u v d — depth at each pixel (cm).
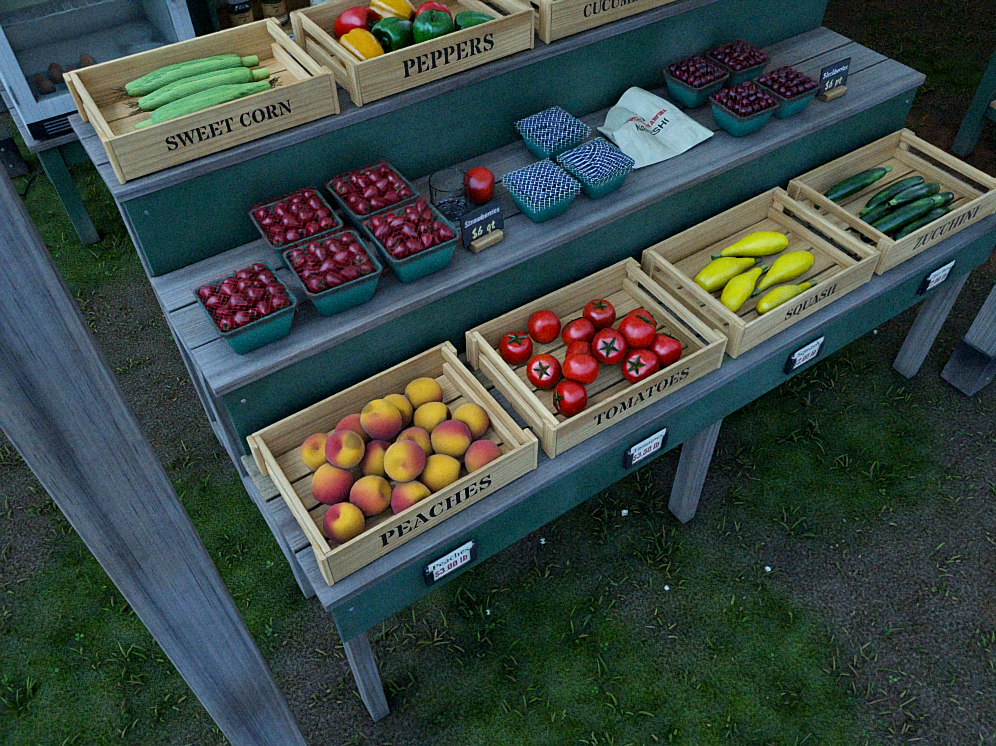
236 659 106.1
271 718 121.3
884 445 228.4
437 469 141.6
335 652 189.8
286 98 150.2
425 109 168.1
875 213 193.6
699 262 188.0
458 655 189.0
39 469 70.2
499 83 174.7
